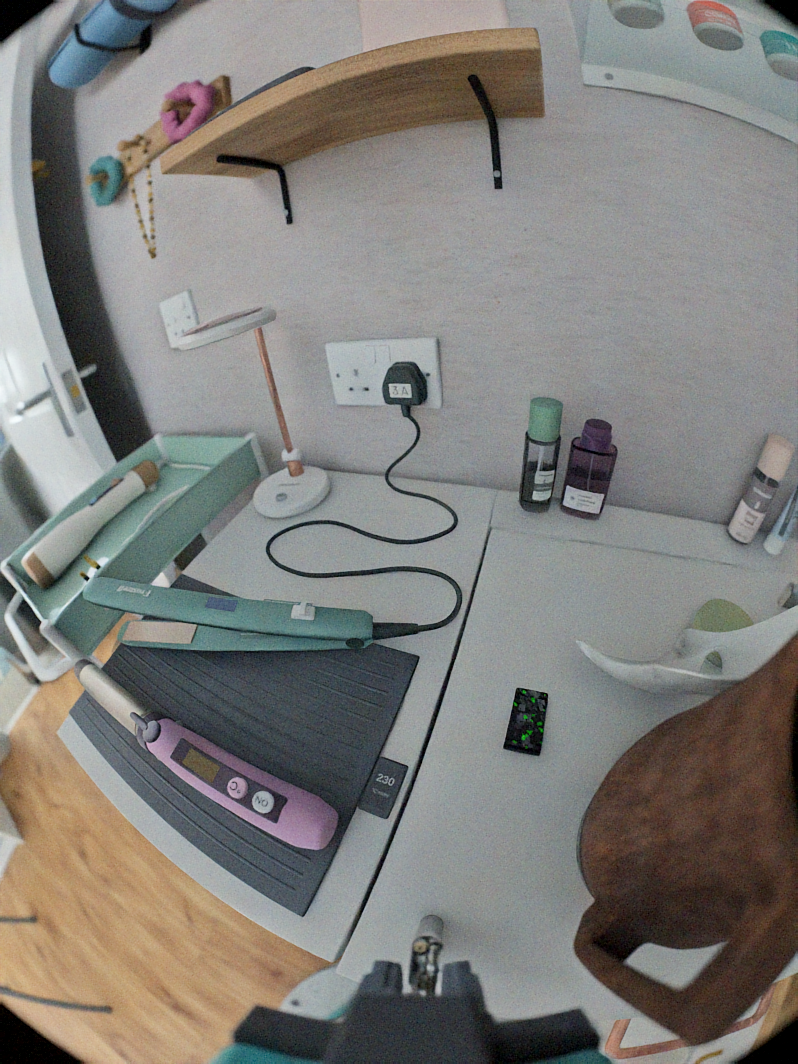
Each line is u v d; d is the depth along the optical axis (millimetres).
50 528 390
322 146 235
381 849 164
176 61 143
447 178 248
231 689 253
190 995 242
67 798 624
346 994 317
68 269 423
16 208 178
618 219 221
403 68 111
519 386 369
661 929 56
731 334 238
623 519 374
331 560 370
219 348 462
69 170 261
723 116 96
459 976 60
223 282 388
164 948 342
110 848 541
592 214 228
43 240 378
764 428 273
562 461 407
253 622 252
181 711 236
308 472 485
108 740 206
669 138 143
